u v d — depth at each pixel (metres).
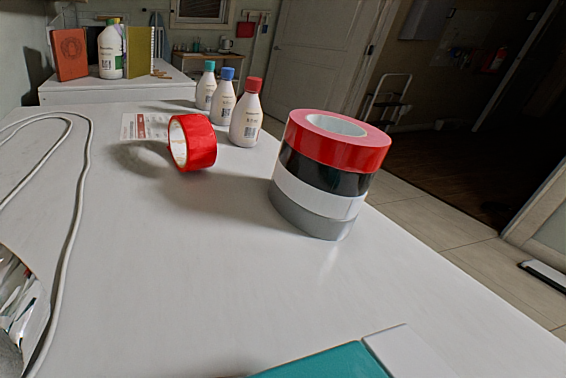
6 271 0.118
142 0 2.264
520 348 0.160
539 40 2.113
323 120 0.266
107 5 2.214
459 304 0.186
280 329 0.168
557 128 2.604
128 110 0.584
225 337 0.163
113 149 0.402
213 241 0.235
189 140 0.301
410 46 2.013
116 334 0.163
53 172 0.337
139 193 0.299
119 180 0.323
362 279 0.202
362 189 0.215
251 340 0.161
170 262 0.213
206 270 0.207
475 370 0.150
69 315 0.173
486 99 2.537
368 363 0.109
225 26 2.532
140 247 0.227
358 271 0.209
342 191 0.217
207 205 0.282
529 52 2.134
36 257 0.215
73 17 2.007
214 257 0.219
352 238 0.242
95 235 0.238
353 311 0.179
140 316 0.173
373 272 0.208
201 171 0.347
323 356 0.110
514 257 1.097
